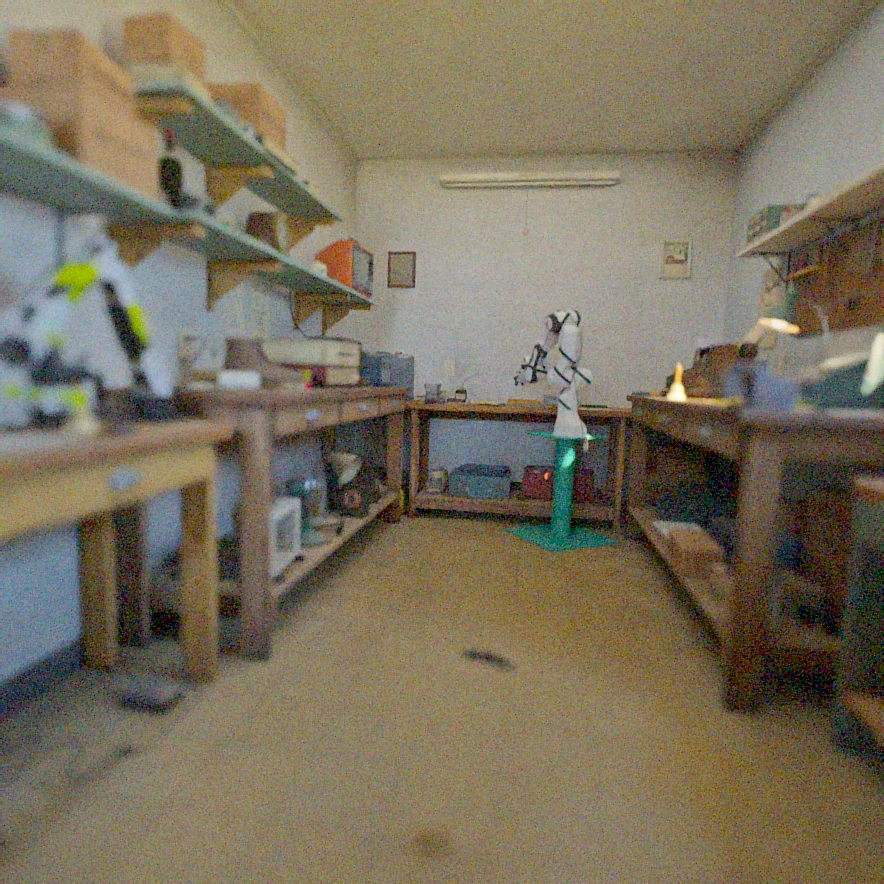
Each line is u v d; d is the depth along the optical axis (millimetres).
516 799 1302
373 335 4332
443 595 2518
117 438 1316
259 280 2840
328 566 2852
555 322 3286
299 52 2834
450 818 1239
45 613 1664
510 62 2862
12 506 1025
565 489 3451
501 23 2552
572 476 3461
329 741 1487
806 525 2140
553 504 3508
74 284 1310
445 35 2655
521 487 4186
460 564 2950
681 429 2267
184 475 1531
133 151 1547
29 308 1246
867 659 1477
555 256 4079
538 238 4083
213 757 1410
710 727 1603
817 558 2059
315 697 1688
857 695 1483
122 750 1404
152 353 1581
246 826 1199
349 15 2531
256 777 1346
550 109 3339
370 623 2208
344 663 1893
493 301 4175
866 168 2309
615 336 4074
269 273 2647
